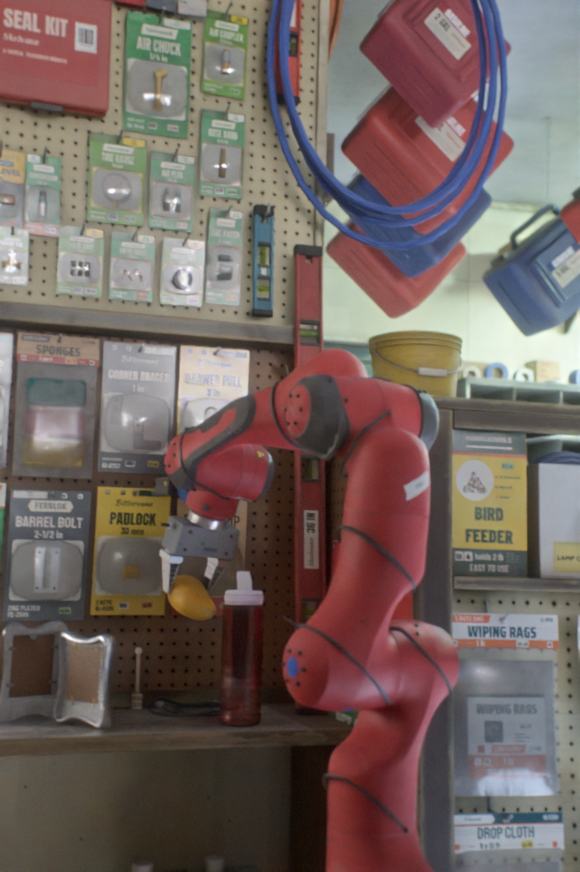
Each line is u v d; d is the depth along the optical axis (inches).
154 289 85.80
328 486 89.17
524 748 70.04
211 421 67.18
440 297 190.53
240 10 90.35
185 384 85.02
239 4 90.38
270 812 85.01
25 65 82.15
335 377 57.26
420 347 86.87
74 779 81.19
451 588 69.15
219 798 84.01
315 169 88.38
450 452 70.15
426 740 67.60
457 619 70.31
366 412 56.25
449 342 87.80
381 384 57.88
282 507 86.86
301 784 82.93
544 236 151.17
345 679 52.11
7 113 84.05
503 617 71.20
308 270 86.19
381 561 53.57
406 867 52.46
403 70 107.99
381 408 56.81
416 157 115.87
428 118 110.95
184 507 83.85
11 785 79.95
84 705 72.75
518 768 69.84
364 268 143.67
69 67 83.05
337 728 73.68
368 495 54.00
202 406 85.33
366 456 54.54
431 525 69.23
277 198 89.56
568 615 74.98
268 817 84.92
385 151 116.52
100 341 84.14
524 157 174.41
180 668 83.23
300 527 81.65
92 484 82.81
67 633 74.13
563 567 72.27
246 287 87.98
